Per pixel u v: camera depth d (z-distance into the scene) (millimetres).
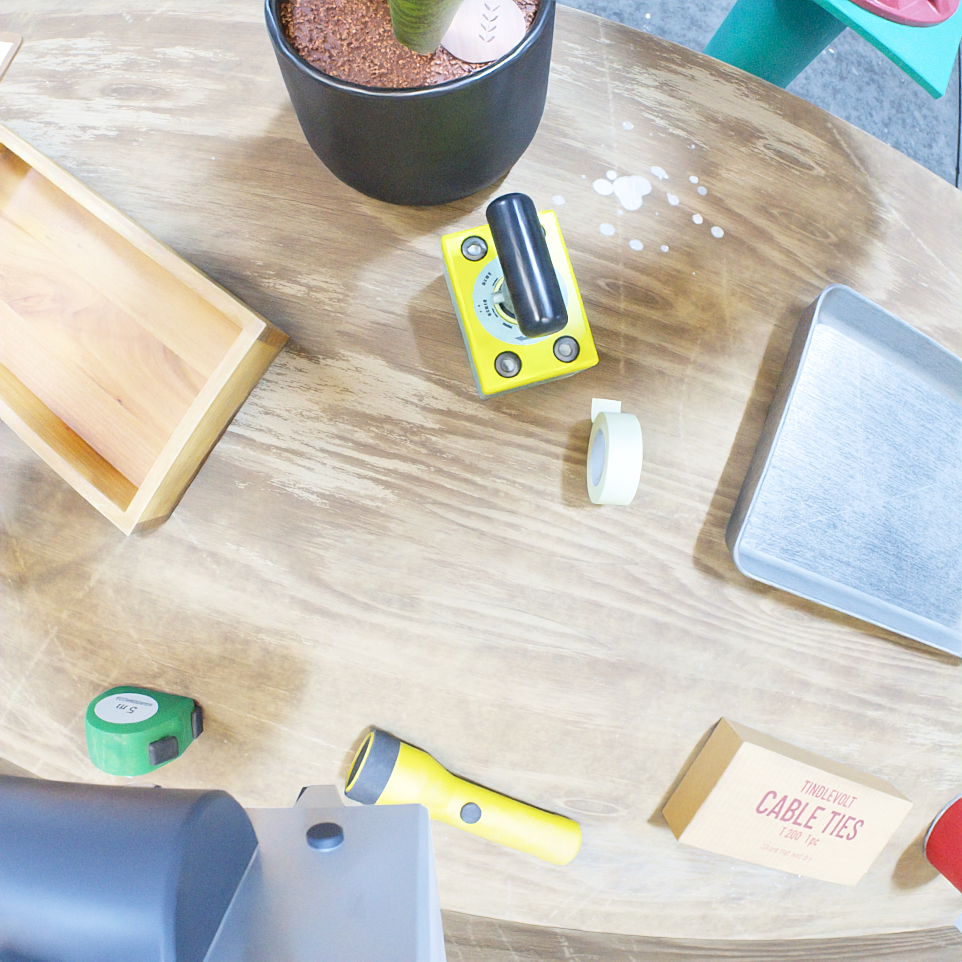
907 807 381
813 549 386
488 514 378
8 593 371
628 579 387
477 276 289
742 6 445
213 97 334
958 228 364
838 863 384
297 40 218
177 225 346
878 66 1176
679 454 378
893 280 368
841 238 363
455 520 377
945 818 420
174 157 339
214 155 340
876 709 410
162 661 382
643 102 347
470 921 409
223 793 73
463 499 376
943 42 311
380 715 392
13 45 311
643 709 399
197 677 384
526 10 220
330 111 234
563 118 347
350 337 361
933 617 398
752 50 474
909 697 411
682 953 411
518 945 393
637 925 427
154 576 374
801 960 409
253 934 60
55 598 373
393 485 373
